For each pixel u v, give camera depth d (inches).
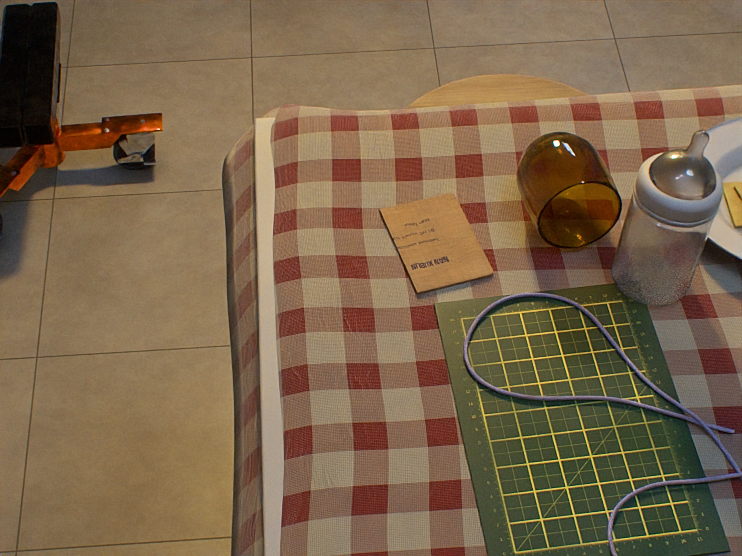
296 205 51.58
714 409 45.79
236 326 50.70
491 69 100.87
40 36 88.91
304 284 49.00
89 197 92.99
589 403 45.85
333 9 105.40
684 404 45.93
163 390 82.75
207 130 97.03
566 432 45.12
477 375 46.46
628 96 55.06
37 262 89.32
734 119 53.33
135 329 85.74
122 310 86.71
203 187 93.49
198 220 91.56
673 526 42.86
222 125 97.35
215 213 91.95
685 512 43.18
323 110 54.87
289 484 44.01
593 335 47.67
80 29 104.15
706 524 42.90
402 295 48.96
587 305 48.52
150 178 94.08
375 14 104.98
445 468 44.40
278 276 49.52
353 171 52.71
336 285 48.99
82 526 76.87
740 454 44.66
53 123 85.14
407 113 54.76
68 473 79.08
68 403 82.20
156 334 85.47
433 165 53.00
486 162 53.07
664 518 43.04
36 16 90.20
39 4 90.99
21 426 81.18
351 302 48.54
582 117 54.18
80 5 105.97
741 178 52.29
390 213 51.32
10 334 85.57
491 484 43.88
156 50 102.54
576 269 49.73
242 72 100.90
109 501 77.88
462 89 73.02
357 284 49.11
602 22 104.15
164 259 89.40
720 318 48.25
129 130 91.58
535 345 47.41
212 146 96.01
